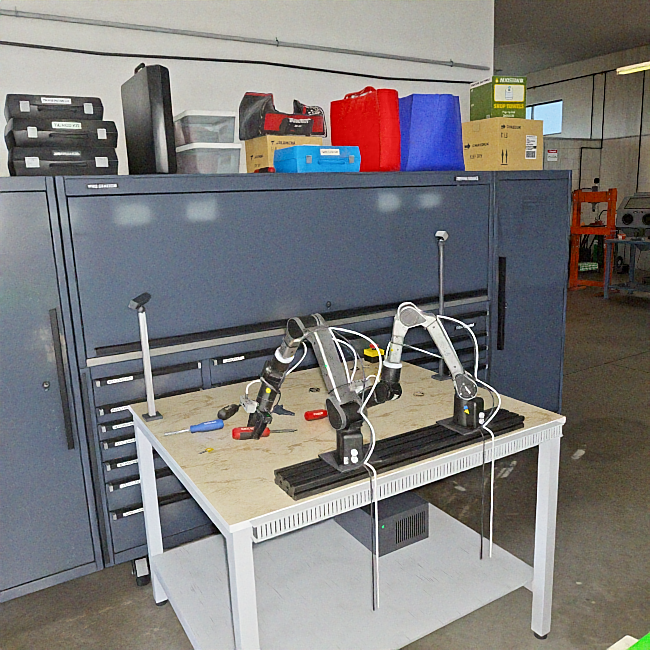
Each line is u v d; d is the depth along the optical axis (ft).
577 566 8.452
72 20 8.930
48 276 6.993
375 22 11.758
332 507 4.970
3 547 7.197
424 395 7.427
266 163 9.674
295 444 6.086
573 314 25.688
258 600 6.830
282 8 10.704
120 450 7.771
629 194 39.122
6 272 6.755
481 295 10.894
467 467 5.726
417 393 7.499
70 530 7.592
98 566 7.845
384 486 5.229
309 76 11.194
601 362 18.398
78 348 7.285
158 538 7.787
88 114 7.320
